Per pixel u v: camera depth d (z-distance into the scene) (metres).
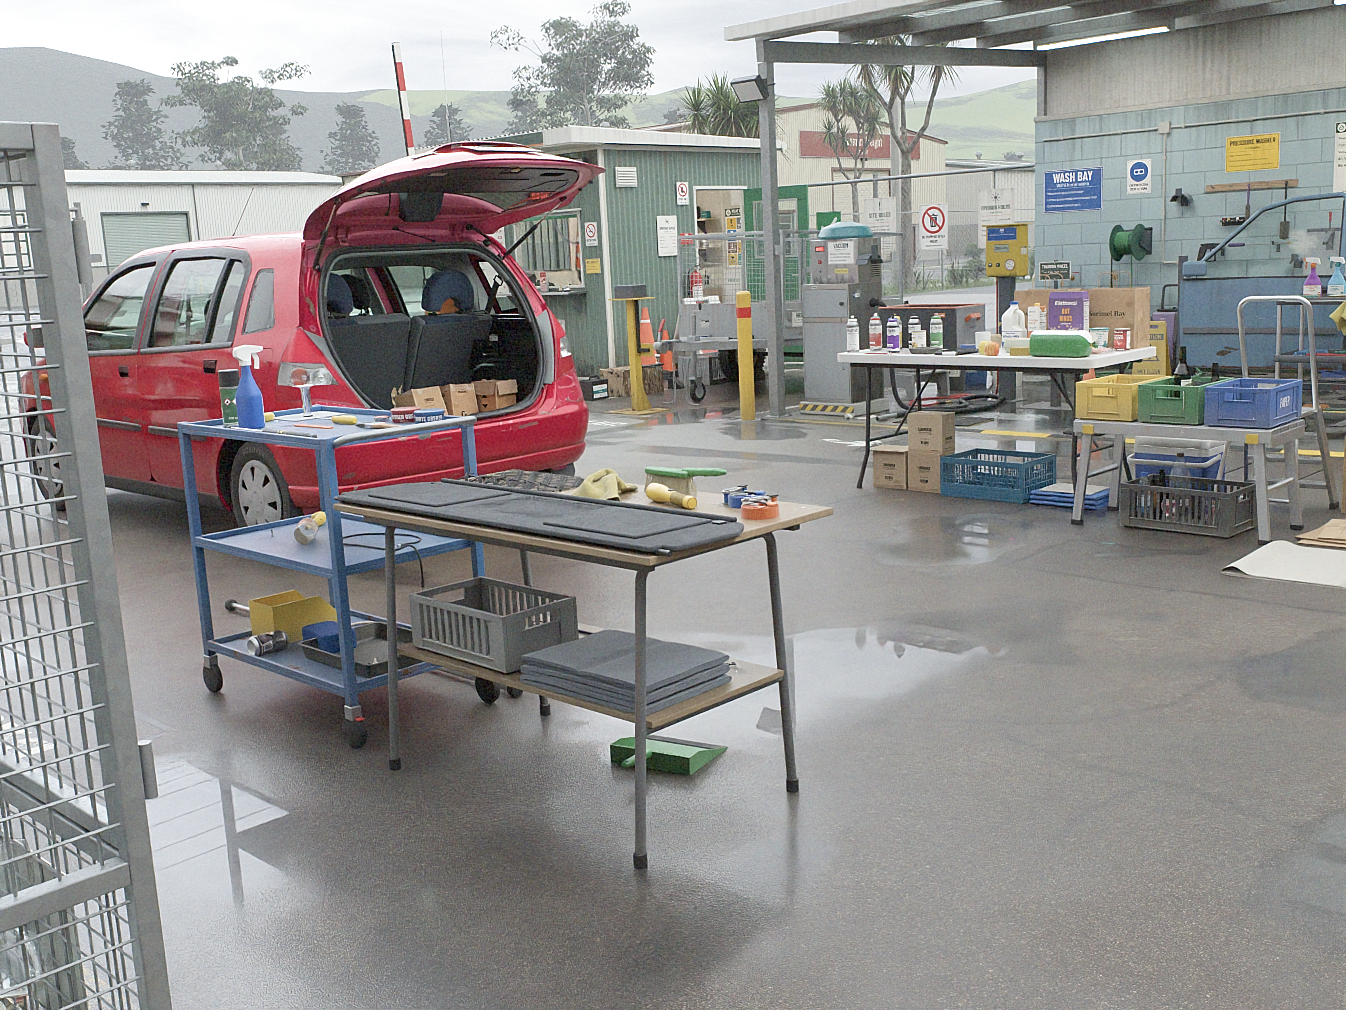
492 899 2.846
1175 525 5.925
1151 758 3.424
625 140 13.898
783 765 3.500
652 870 2.942
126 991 1.737
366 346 6.598
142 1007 1.663
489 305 7.063
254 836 3.224
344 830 3.233
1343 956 2.462
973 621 4.722
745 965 2.534
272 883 2.972
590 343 14.379
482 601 3.708
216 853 3.140
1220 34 11.926
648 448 9.292
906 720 3.783
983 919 2.660
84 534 1.544
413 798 3.405
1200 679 4.001
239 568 6.160
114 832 1.640
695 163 14.845
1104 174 12.800
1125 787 3.254
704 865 2.954
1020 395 11.255
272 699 4.250
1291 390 5.701
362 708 4.120
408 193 6.207
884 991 2.422
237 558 6.379
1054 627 4.602
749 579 5.480
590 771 3.525
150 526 7.312
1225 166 12.004
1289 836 2.952
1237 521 5.820
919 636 4.576
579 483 3.652
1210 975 2.421
